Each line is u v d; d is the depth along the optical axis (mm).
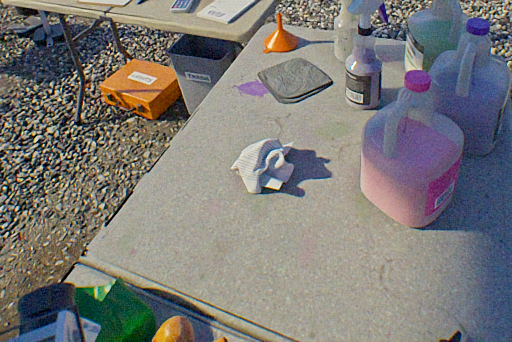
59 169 2016
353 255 787
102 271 814
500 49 2547
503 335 661
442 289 725
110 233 865
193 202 912
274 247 812
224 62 1987
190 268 790
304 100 1163
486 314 688
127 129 2209
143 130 2193
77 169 2007
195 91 2126
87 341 536
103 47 2923
